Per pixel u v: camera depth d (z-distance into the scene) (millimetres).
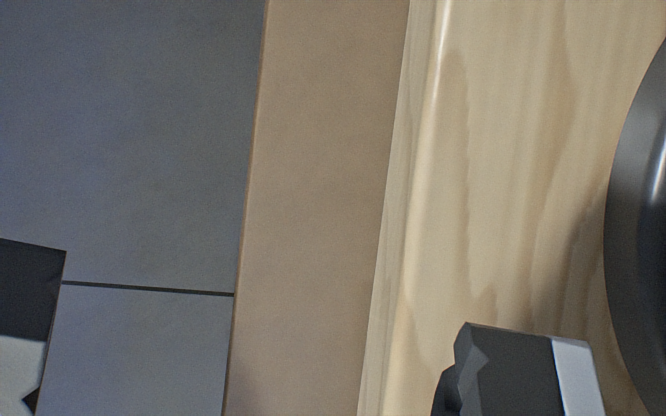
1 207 1124
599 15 260
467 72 259
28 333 154
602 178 267
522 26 259
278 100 904
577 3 259
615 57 262
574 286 271
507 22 258
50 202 1128
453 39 258
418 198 264
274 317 937
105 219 1136
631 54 262
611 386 277
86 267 1143
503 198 266
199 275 1155
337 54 902
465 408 168
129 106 1118
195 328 1165
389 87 911
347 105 910
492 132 262
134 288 1152
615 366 276
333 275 935
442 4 257
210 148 1133
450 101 260
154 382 1171
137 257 1146
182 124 1126
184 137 1128
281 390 949
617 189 263
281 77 901
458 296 269
